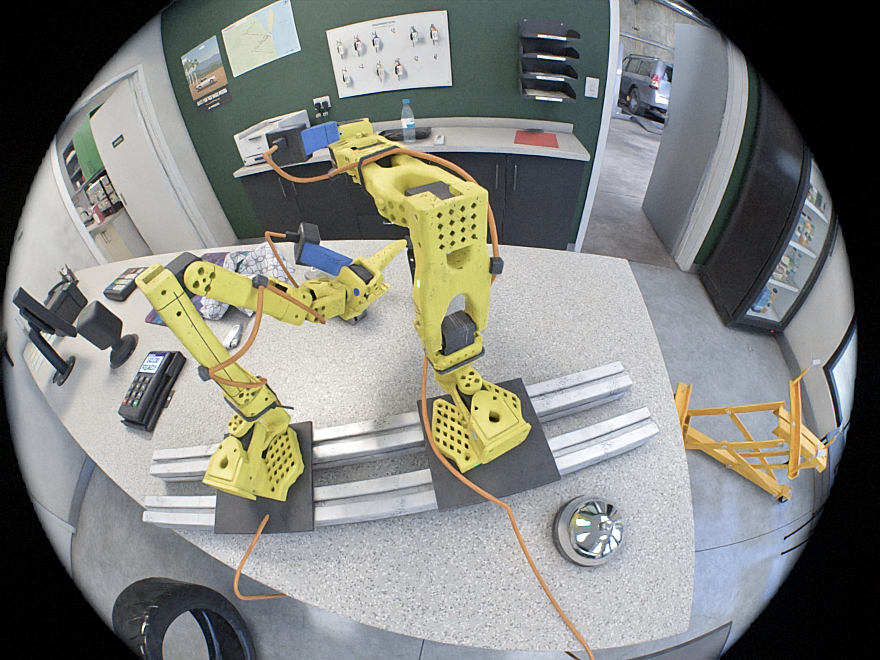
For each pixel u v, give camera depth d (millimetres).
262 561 290
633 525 282
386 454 361
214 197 2254
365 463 370
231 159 1964
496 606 251
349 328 521
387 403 423
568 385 370
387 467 365
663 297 1787
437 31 1135
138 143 1459
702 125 1334
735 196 1351
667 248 2111
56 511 778
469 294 238
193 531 308
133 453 383
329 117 1664
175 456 341
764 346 1419
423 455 371
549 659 714
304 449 339
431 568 285
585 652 701
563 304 514
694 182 1608
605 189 2901
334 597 266
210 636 731
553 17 966
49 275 906
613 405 385
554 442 325
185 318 183
